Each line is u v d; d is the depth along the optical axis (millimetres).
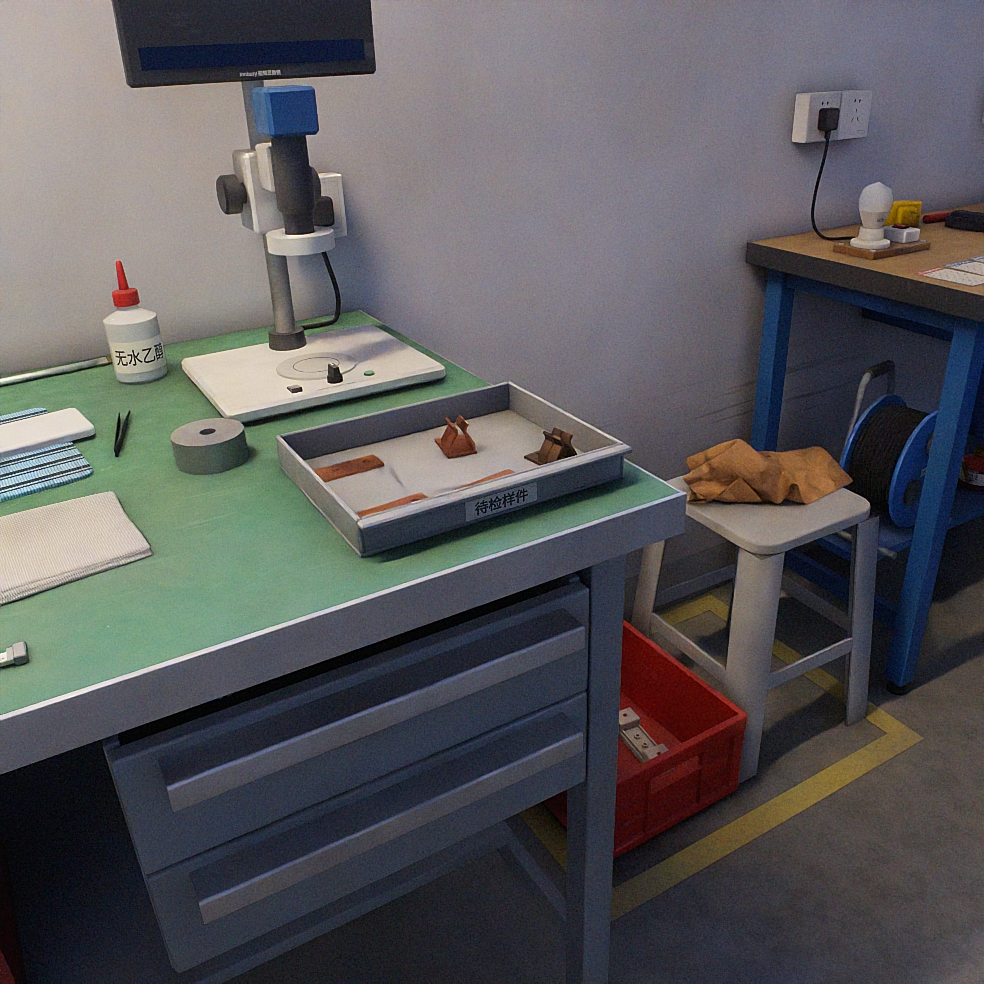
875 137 1807
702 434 1872
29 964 1005
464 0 1277
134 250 1179
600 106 1456
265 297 1293
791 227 1780
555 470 761
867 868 1374
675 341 1735
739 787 1535
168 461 885
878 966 1227
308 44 988
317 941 1292
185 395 1053
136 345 1071
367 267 1356
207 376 1045
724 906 1324
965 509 1939
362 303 1374
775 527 1433
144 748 641
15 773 1280
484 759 802
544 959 1256
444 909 1335
